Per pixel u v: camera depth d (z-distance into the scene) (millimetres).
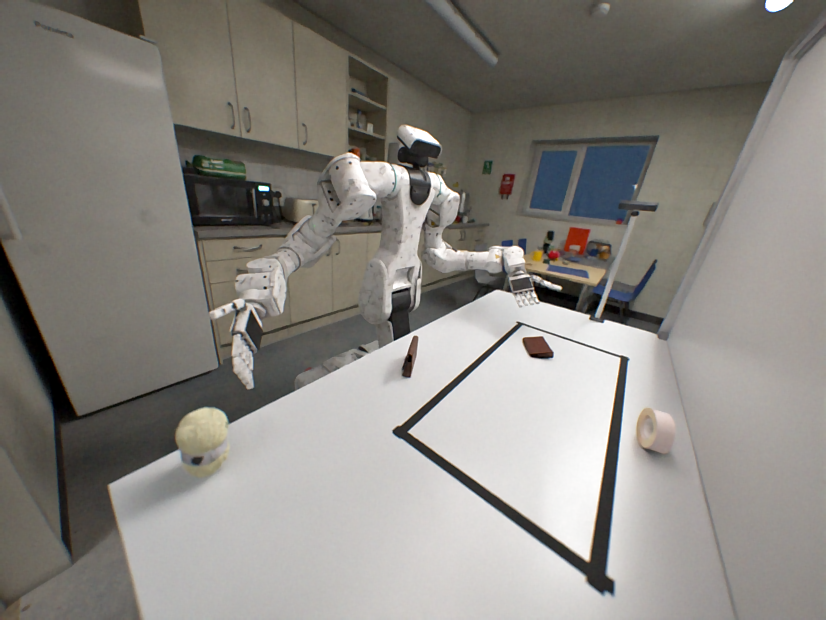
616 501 477
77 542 929
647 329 3236
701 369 715
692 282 1077
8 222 1004
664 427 555
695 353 793
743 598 349
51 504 874
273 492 438
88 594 819
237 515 403
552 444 581
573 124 3497
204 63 1566
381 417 606
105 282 1278
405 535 400
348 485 459
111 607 799
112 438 1296
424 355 862
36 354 1360
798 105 713
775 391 425
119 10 1487
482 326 1107
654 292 3366
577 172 3754
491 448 556
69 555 873
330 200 820
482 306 1323
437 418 619
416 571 362
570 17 1950
